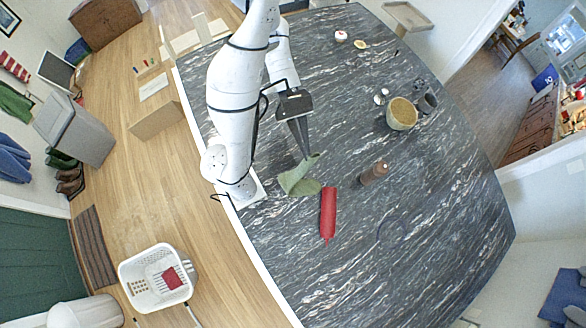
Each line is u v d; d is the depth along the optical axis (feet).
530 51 7.462
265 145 2.733
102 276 3.938
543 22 5.037
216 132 2.775
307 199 2.549
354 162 2.693
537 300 1.401
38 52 3.447
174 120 5.254
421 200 2.558
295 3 6.413
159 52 6.227
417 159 2.729
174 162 5.037
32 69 3.215
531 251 2.524
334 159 2.699
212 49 3.240
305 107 1.557
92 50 6.673
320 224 2.364
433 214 2.500
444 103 3.057
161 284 4.078
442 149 2.790
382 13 4.934
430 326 1.993
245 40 0.816
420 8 3.688
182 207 4.719
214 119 1.136
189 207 4.727
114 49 6.499
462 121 2.971
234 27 6.520
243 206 2.458
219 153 1.505
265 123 2.823
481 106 5.958
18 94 2.447
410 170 2.679
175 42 6.262
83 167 4.901
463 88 6.138
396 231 2.440
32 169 3.101
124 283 3.310
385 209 2.523
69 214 4.359
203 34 4.072
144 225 4.534
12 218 1.874
